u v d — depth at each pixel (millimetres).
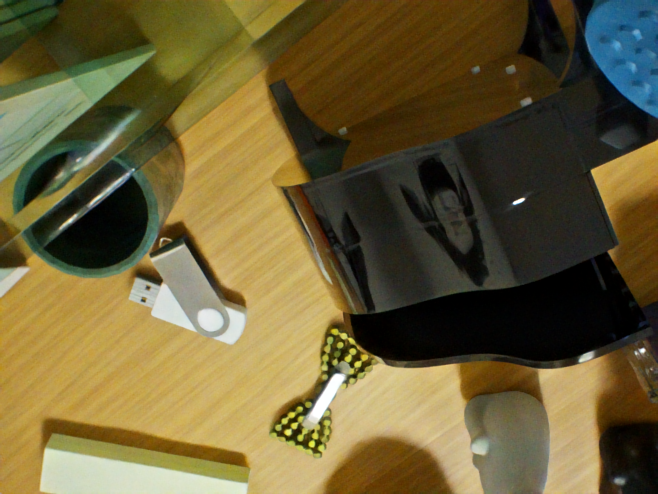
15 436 538
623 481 524
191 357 526
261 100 478
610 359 540
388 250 399
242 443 547
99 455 531
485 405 531
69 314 514
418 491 564
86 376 527
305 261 510
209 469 543
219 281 511
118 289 510
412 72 477
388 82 478
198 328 510
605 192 505
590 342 389
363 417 545
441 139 359
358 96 480
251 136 485
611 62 138
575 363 388
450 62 476
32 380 526
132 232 470
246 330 522
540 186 358
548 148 354
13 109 165
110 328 518
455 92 440
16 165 244
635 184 504
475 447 513
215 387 534
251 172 491
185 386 532
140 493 538
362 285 413
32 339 518
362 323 462
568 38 439
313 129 442
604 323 394
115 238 465
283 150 488
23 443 540
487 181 359
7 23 206
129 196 484
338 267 416
